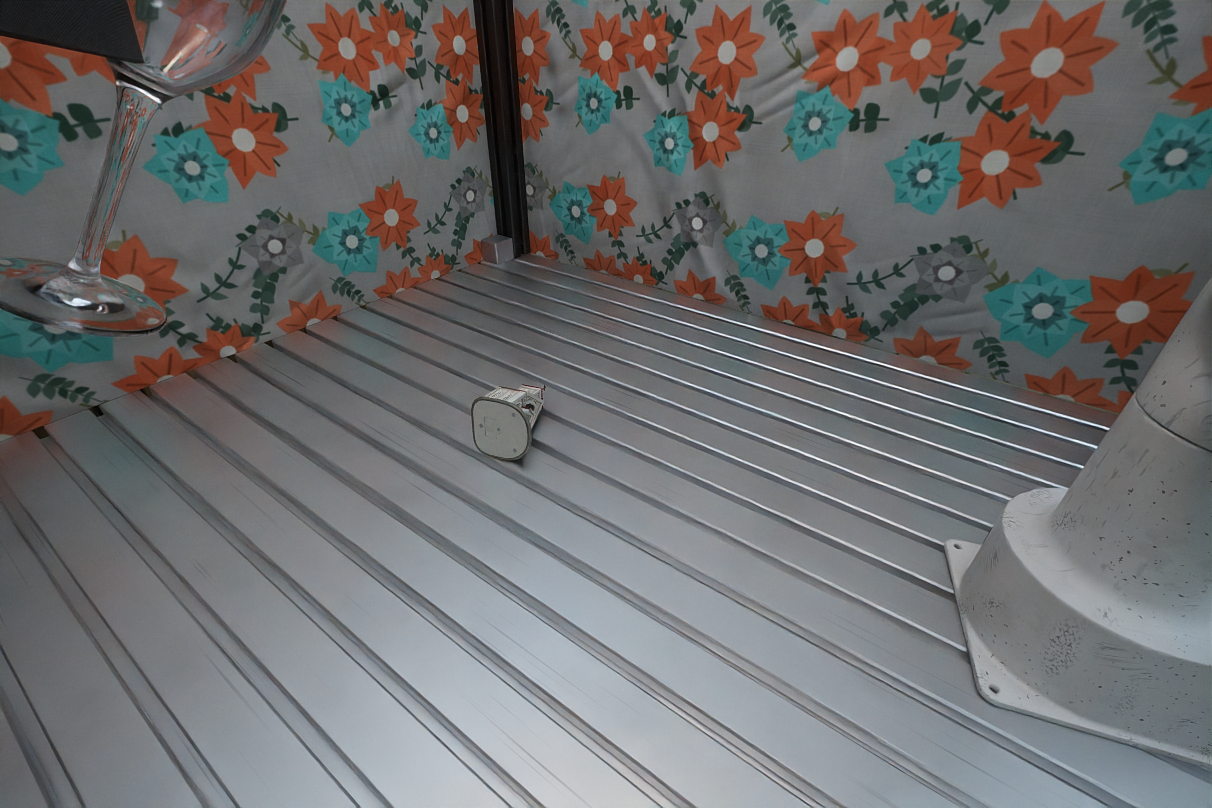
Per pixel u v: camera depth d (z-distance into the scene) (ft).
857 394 1.941
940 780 0.944
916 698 1.082
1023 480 1.573
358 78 2.158
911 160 1.876
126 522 1.446
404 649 1.119
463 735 0.986
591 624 1.172
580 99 2.505
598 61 2.370
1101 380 1.850
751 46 2.001
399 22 2.216
